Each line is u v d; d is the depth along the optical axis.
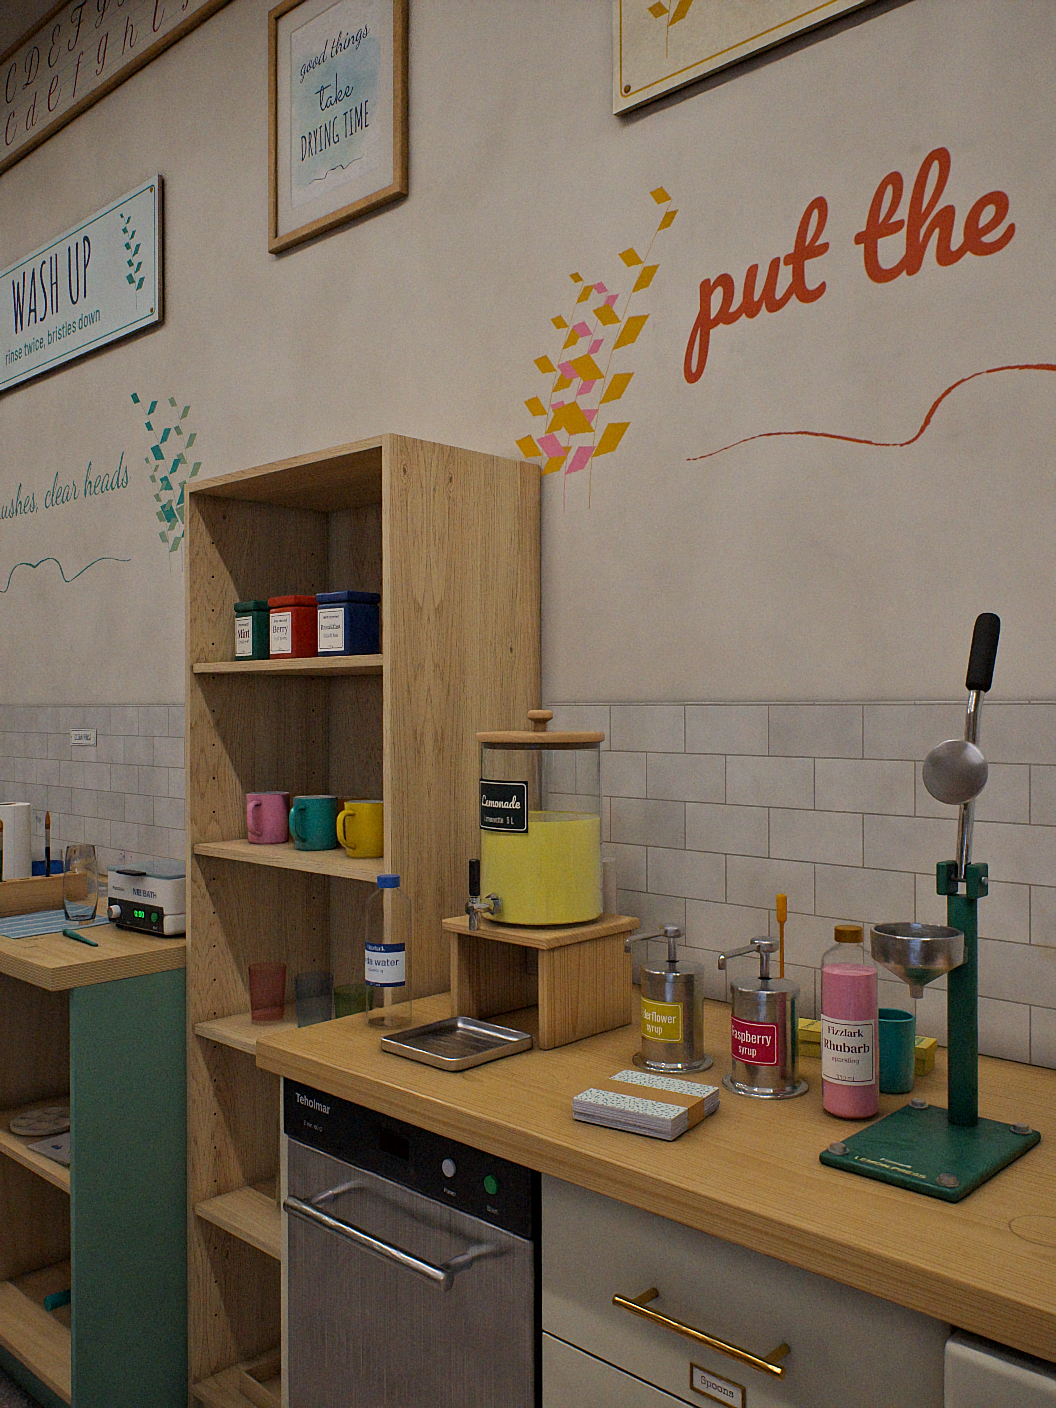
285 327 2.563
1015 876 1.473
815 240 1.671
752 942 1.382
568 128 1.994
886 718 1.592
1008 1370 0.896
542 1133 1.235
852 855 1.627
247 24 2.660
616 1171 1.159
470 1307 1.351
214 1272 2.232
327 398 2.461
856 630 1.630
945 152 1.539
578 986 1.574
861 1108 1.264
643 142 1.883
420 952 1.838
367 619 2.017
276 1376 2.216
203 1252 2.215
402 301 2.293
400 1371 1.438
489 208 2.126
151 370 2.963
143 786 2.984
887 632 1.599
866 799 1.612
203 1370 2.215
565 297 2.000
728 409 1.774
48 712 3.358
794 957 1.691
